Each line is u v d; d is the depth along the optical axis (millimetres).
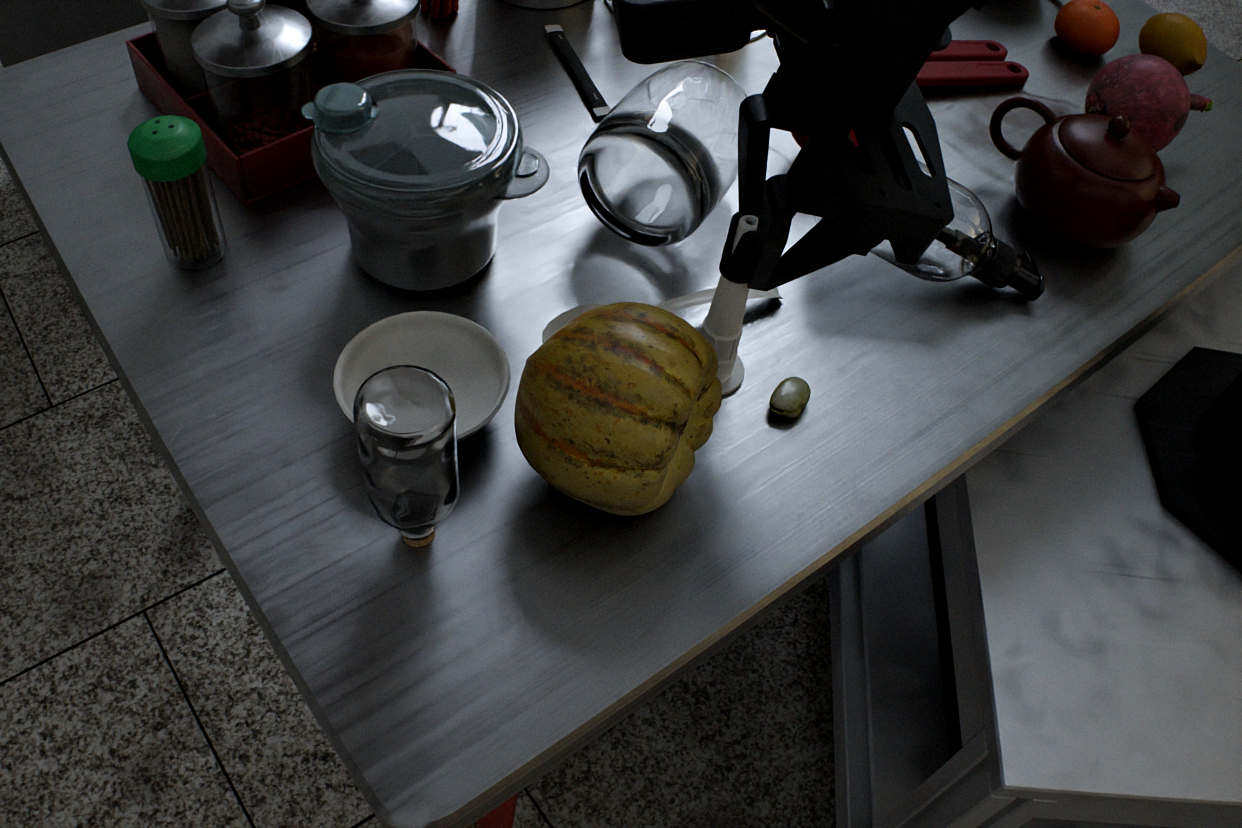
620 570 462
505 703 418
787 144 672
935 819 596
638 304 449
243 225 575
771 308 575
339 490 473
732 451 510
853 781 795
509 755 405
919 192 365
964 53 750
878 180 360
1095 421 676
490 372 501
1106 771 522
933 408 541
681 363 423
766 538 481
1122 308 608
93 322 523
